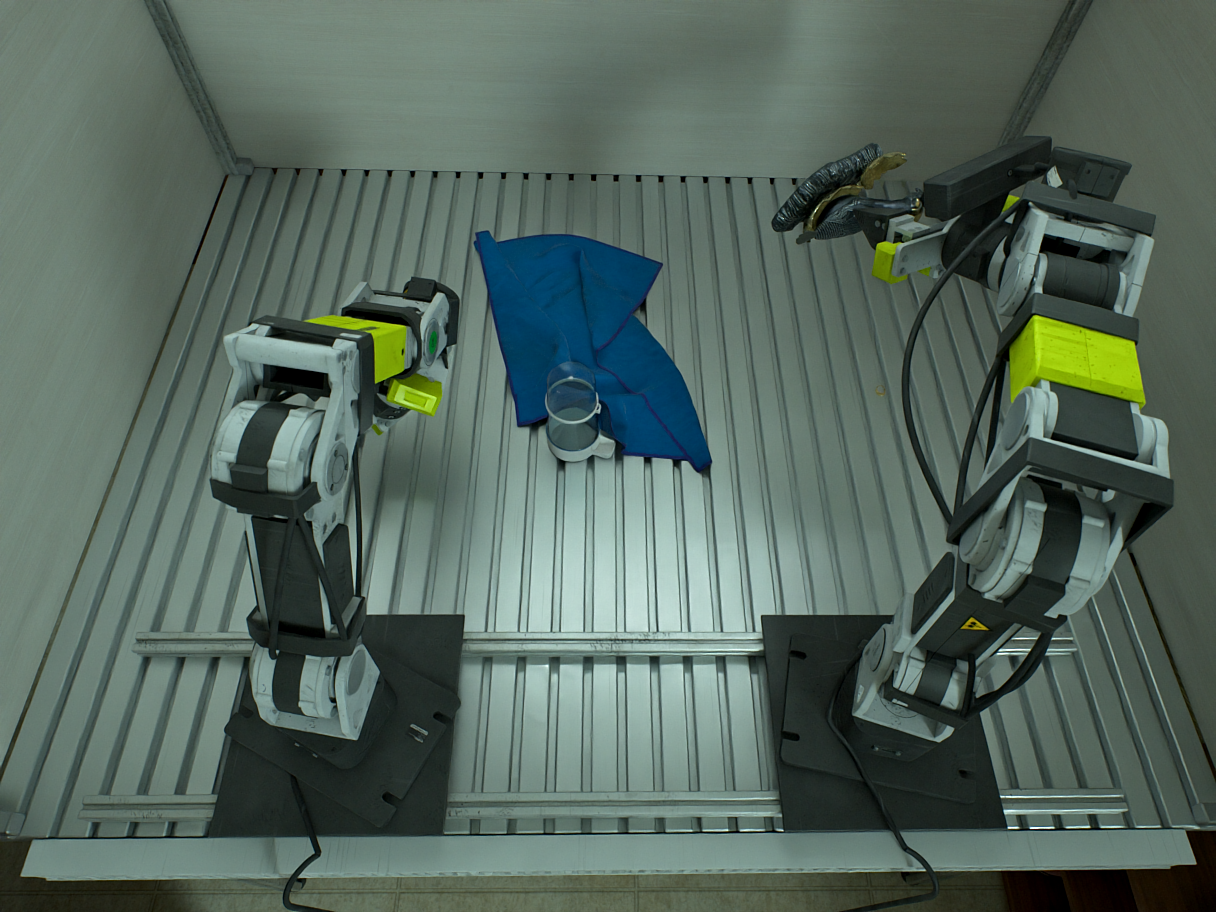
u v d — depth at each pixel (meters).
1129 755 0.800
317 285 1.095
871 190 1.238
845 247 1.169
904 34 1.055
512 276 1.103
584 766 0.788
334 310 1.088
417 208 1.182
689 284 1.136
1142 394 0.502
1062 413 0.489
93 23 0.889
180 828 0.736
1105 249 0.627
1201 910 1.068
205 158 1.145
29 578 0.795
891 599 0.880
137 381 0.980
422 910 1.426
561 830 0.746
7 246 0.762
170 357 1.022
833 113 1.153
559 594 0.882
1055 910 1.400
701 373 1.039
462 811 0.733
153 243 1.012
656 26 1.042
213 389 0.998
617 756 0.783
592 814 0.736
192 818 0.724
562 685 0.817
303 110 1.138
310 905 1.424
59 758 0.764
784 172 1.238
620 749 0.798
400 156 1.205
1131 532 0.491
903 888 1.470
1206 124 0.814
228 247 1.127
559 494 0.949
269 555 0.594
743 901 1.451
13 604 0.773
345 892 1.437
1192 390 0.830
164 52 1.035
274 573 0.602
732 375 1.037
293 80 1.100
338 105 1.132
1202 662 0.813
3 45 0.754
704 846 0.746
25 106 0.784
